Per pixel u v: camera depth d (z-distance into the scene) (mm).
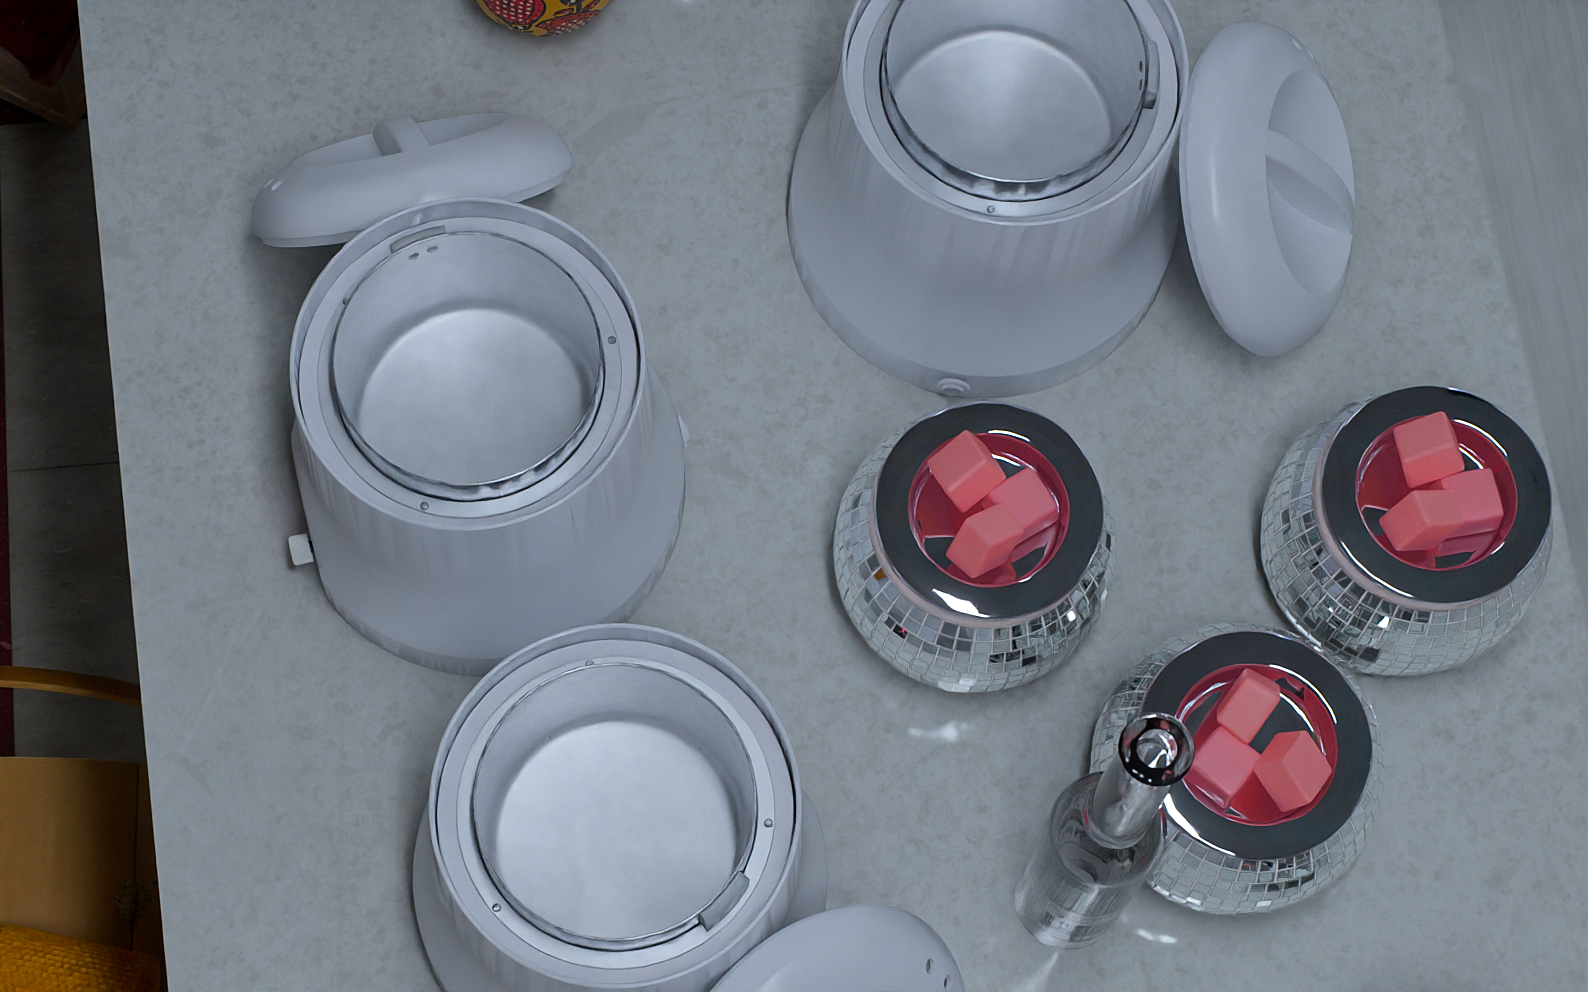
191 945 1335
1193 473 1395
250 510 1395
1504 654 1368
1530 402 1402
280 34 1467
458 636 1333
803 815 1290
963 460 1286
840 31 1464
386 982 1329
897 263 1334
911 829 1347
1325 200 1349
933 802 1350
